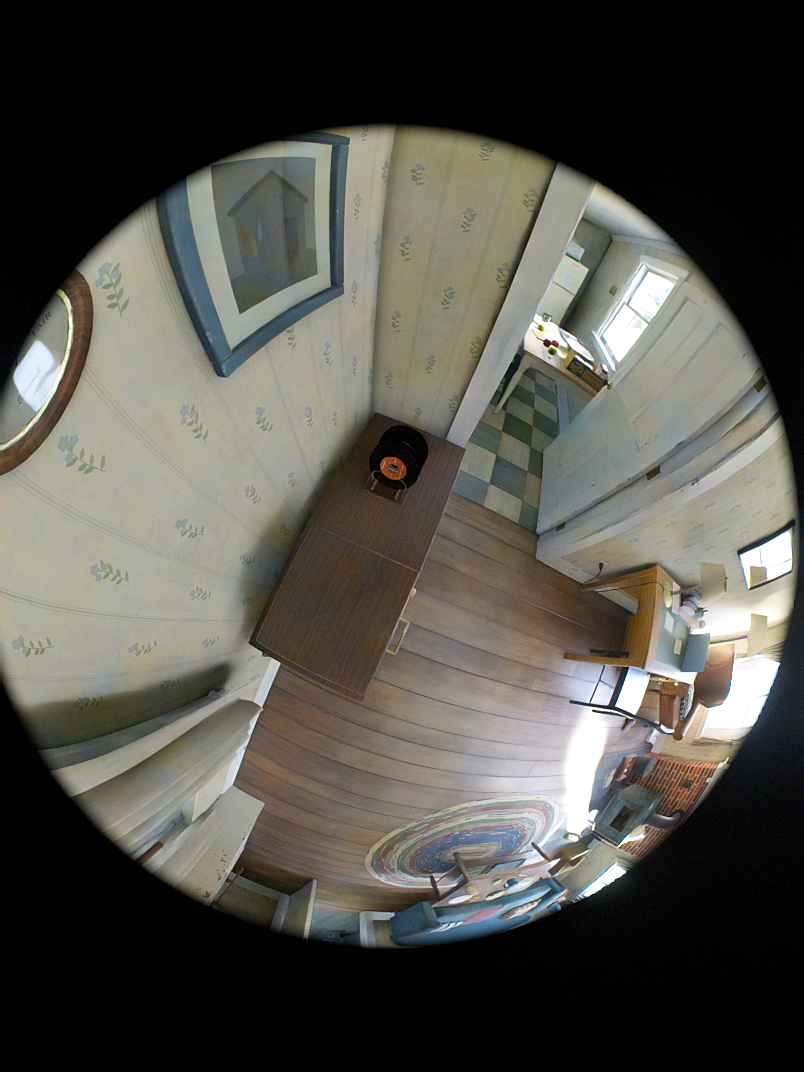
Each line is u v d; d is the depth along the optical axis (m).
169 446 0.259
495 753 1.185
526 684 1.349
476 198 0.150
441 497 0.905
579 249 0.897
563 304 1.703
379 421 0.990
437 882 0.549
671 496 0.558
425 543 0.848
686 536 0.627
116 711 0.195
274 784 1.003
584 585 1.537
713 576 0.460
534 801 0.998
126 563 0.239
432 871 0.702
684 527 0.608
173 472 0.288
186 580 0.401
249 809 0.785
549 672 1.378
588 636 1.470
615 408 0.958
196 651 0.486
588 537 1.107
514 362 1.663
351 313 0.498
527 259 0.265
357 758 1.143
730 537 0.370
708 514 0.446
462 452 0.977
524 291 0.354
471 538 1.622
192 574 0.416
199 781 0.286
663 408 0.563
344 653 0.564
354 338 0.594
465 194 0.146
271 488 0.608
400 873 0.696
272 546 0.751
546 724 1.252
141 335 0.121
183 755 0.259
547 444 1.973
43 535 0.082
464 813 0.996
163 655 0.357
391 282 0.480
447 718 1.265
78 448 0.112
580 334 1.816
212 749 0.341
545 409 2.141
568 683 1.354
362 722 1.228
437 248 0.336
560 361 1.311
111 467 0.172
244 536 0.572
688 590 0.656
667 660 0.703
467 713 1.279
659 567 0.870
